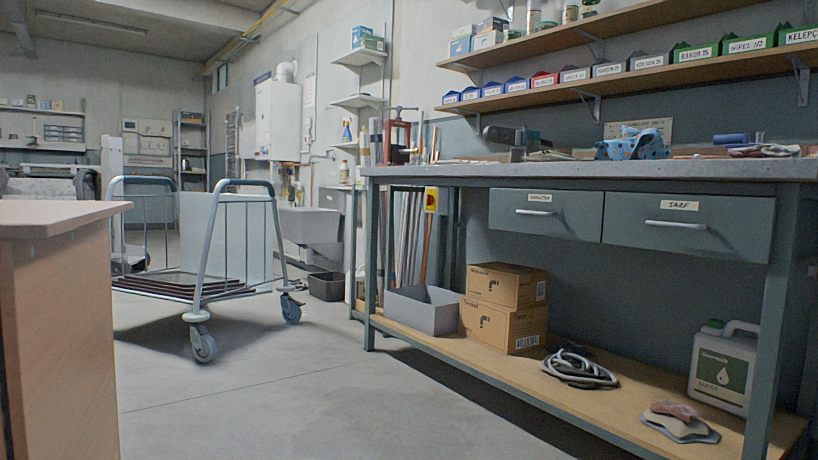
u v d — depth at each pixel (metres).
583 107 1.881
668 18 1.532
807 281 1.293
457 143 2.511
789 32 1.146
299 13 4.195
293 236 3.414
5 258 0.539
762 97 1.370
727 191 0.964
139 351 2.065
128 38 6.045
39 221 0.541
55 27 5.589
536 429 1.530
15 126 5.902
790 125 1.314
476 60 2.176
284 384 1.804
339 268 3.643
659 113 1.631
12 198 3.290
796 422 1.224
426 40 2.701
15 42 5.795
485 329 1.811
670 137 1.599
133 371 1.844
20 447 0.565
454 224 2.463
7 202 0.888
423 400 1.718
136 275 2.274
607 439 1.208
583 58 1.872
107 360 1.035
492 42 2.057
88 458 0.848
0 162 5.845
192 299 2.022
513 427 1.539
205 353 1.969
